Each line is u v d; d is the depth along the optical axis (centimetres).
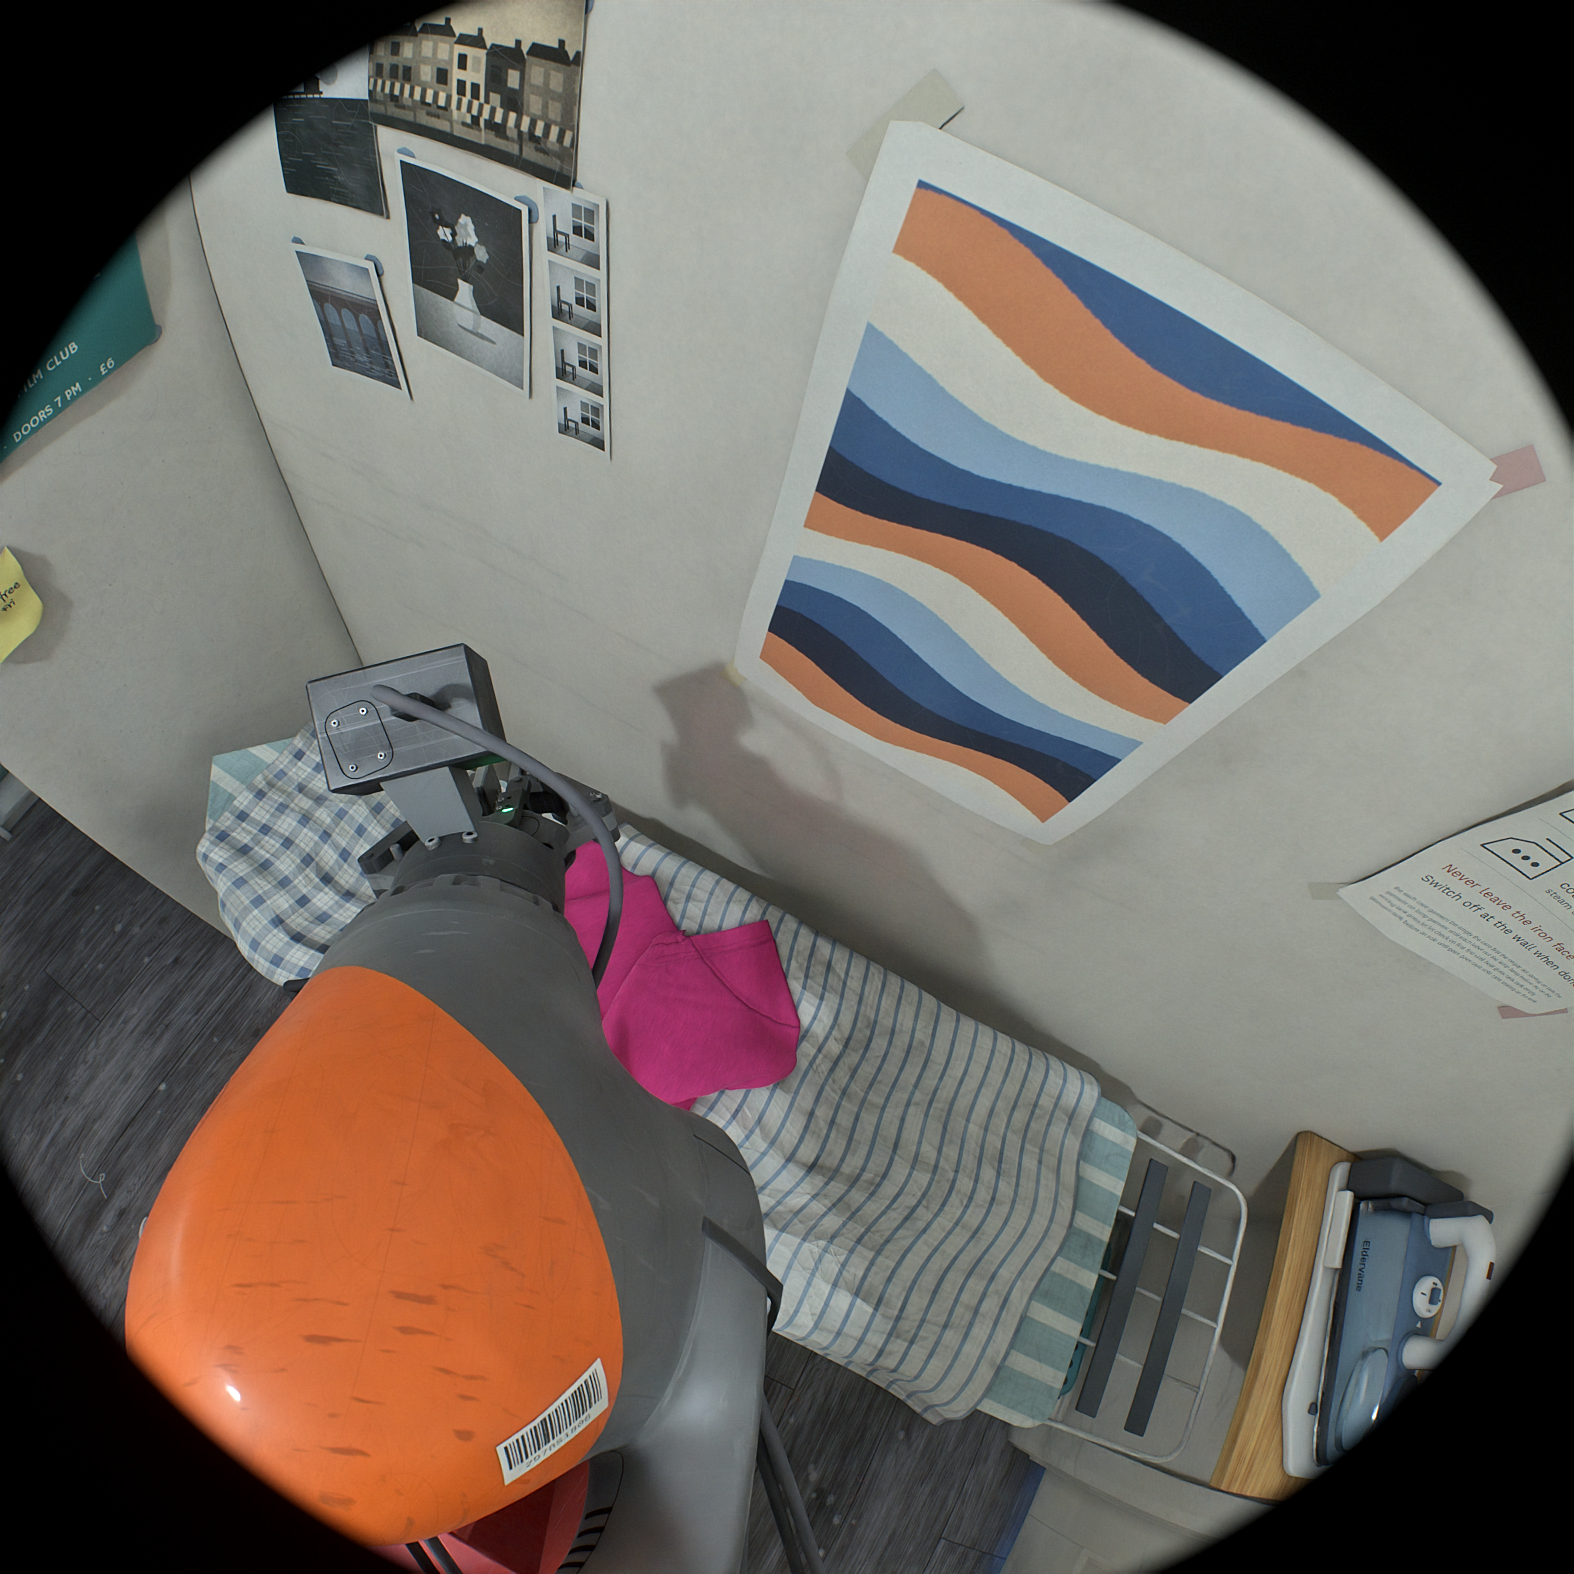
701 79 29.2
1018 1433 128.9
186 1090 131.9
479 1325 13.3
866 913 86.9
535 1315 14.2
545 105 32.3
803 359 38.4
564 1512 112.1
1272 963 59.2
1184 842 53.4
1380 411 27.3
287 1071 16.2
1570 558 27.0
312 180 40.8
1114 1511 105.5
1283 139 21.9
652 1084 68.7
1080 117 24.8
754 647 57.5
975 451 37.6
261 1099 15.3
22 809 146.4
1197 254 26.7
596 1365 15.0
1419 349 25.0
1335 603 34.1
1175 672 42.2
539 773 26.2
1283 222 24.3
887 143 28.3
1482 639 32.2
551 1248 15.1
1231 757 45.5
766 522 48.4
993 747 54.6
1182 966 65.6
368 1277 12.7
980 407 35.7
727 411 43.1
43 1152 118.8
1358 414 27.9
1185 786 49.2
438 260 42.5
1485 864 41.1
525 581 66.3
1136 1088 90.6
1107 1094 96.2
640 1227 17.3
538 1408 13.7
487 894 25.9
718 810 83.9
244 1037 138.8
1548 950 42.8
